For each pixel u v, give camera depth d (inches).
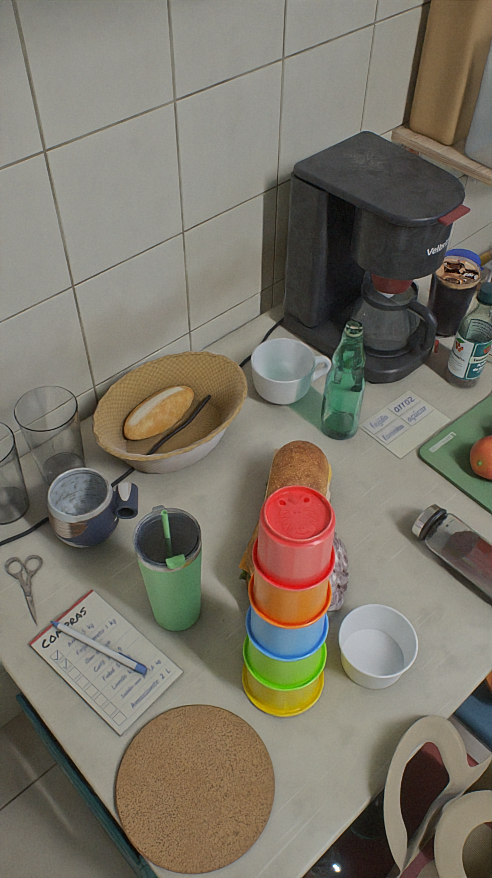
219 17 37.30
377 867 41.36
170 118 38.83
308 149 47.86
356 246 44.30
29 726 64.21
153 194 41.05
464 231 70.25
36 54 31.94
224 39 38.29
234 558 40.62
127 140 37.77
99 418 43.18
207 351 46.81
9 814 59.63
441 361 51.01
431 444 45.63
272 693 33.74
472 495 43.12
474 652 37.16
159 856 30.84
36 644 37.01
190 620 37.35
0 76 31.43
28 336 40.76
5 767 61.98
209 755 33.50
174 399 45.53
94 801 49.34
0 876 56.78
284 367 49.53
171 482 44.01
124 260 42.49
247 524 42.09
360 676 34.96
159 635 37.63
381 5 44.82
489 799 34.38
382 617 36.88
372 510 42.79
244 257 49.75
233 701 35.44
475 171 49.55
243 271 50.55
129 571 40.04
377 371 48.40
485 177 49.22
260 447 45.83
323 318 50.91
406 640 36.29
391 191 41.99
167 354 50.07
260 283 52.68
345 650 36.96
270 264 52.20
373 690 35.85
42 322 40.87
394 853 32.41
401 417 47.45
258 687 34.22
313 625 29.78
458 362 47.79
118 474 44.37
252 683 34.73
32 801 60.28
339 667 36.59
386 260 43.04
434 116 50.86
